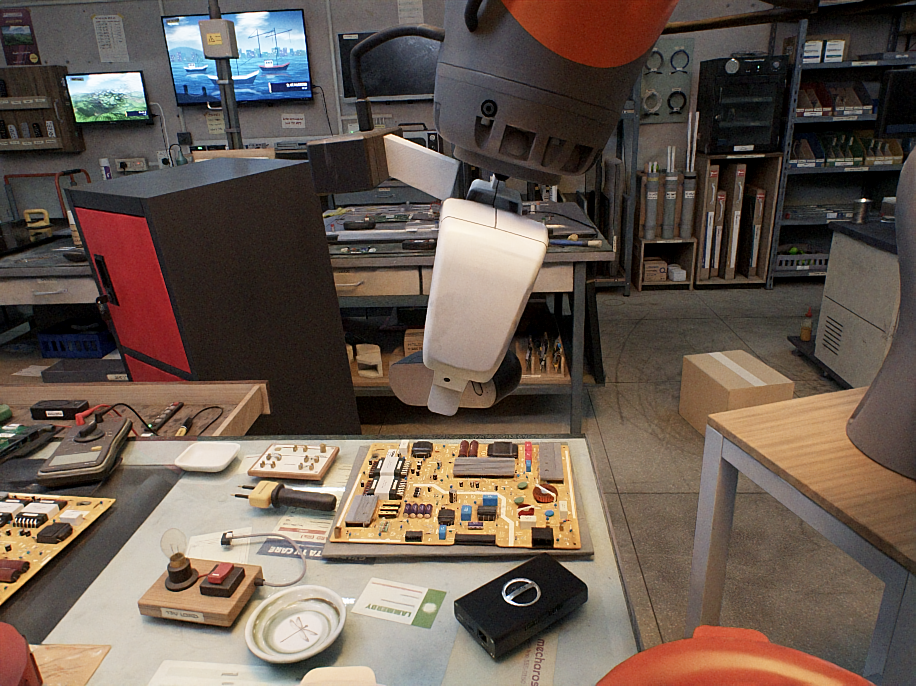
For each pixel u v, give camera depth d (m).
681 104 4.397
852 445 0.863
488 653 0.602
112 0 4.382
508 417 2.757
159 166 4.724
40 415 1.295
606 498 2.175
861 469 0.808
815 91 4.170
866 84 4.303
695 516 2.063
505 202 0.404
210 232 1.302
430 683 0.588
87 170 4.823
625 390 2.961
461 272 0.289
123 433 1.007
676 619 1.664
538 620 0.617
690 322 3.794
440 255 0.289
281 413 1.533
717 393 2.398
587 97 0.308
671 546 1.932
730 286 4.384
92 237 1.414
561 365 2.483
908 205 0.754
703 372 2.486
